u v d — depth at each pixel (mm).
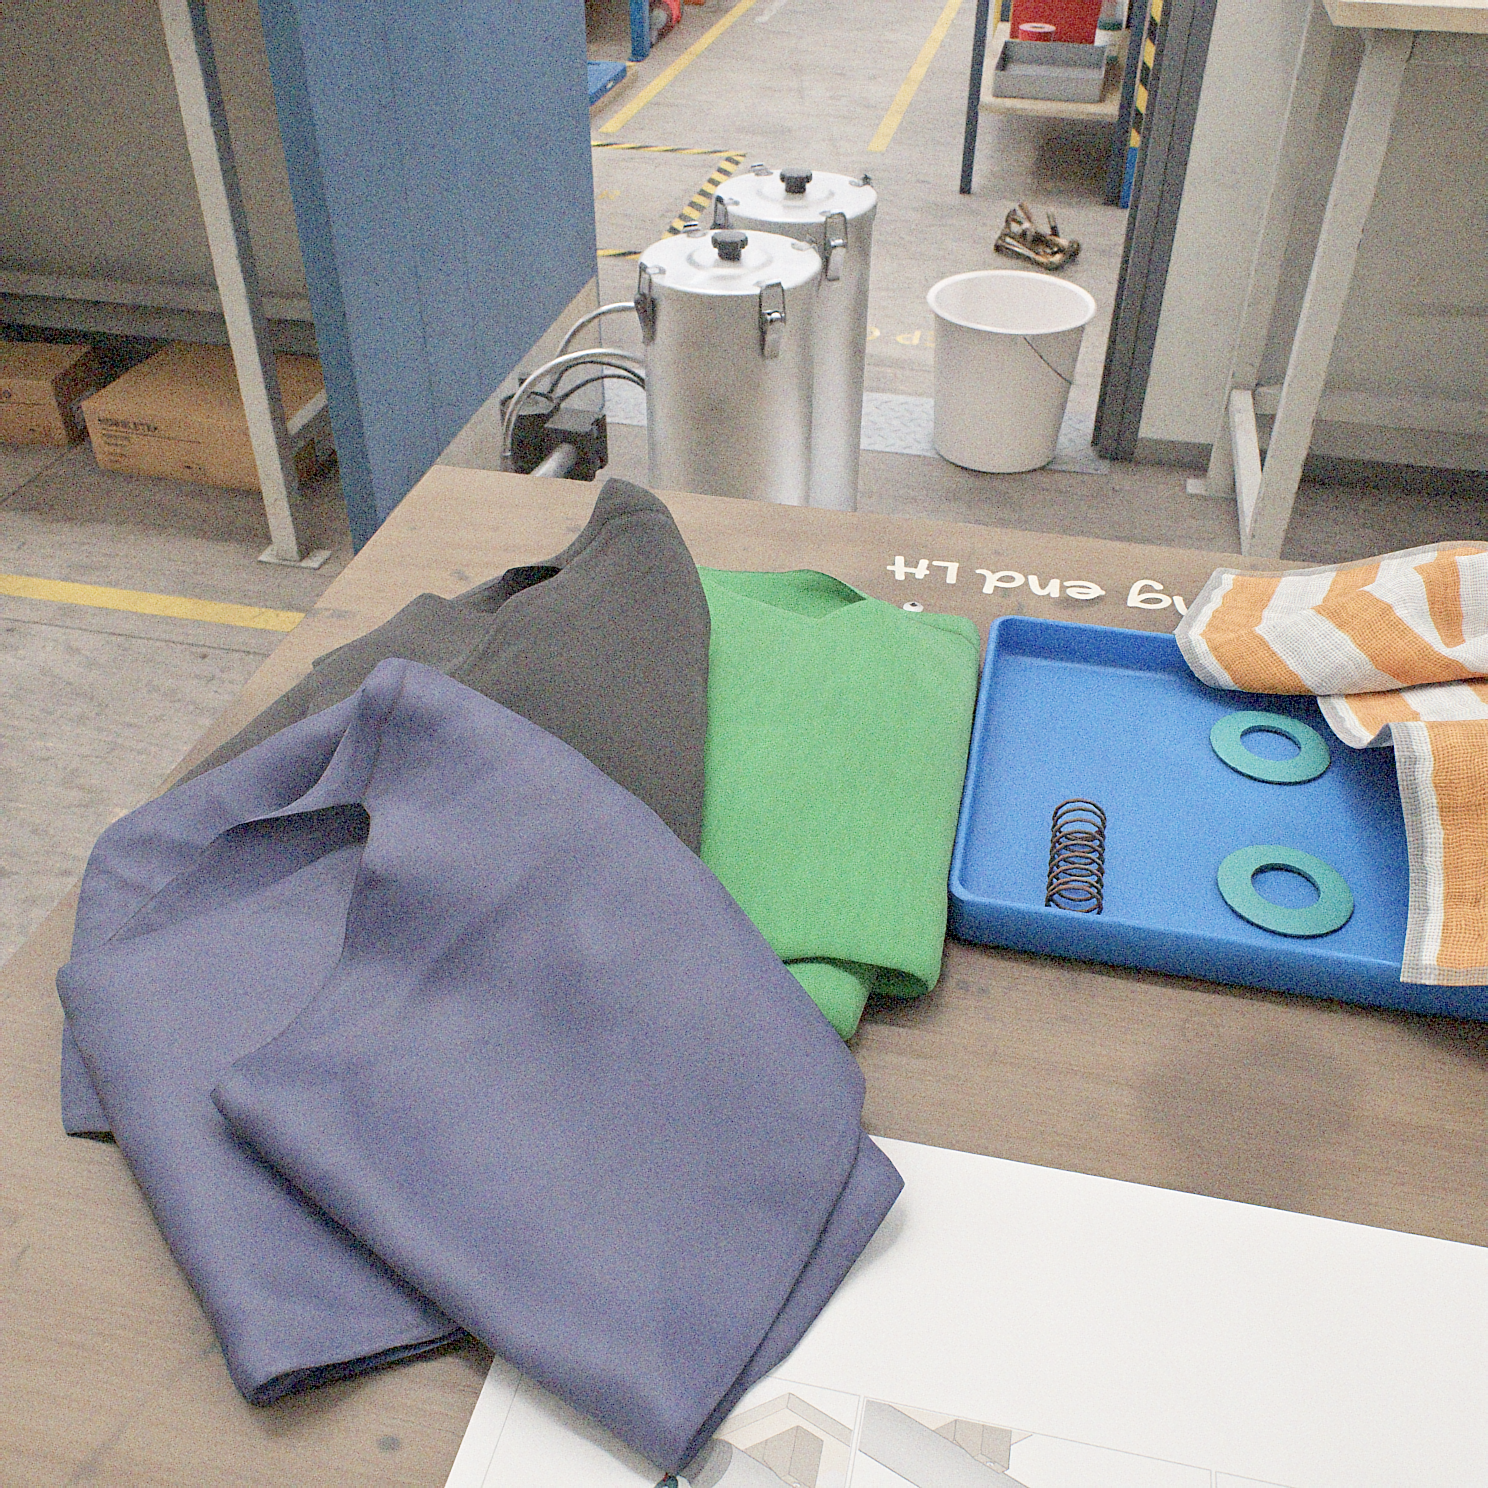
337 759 390
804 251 1278
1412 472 2462
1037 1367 312
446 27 1819
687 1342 306
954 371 2439
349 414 1738
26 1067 375
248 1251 316
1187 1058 381
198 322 2795
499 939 365
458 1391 308
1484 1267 333
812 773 418
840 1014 374
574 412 1414
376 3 1634
